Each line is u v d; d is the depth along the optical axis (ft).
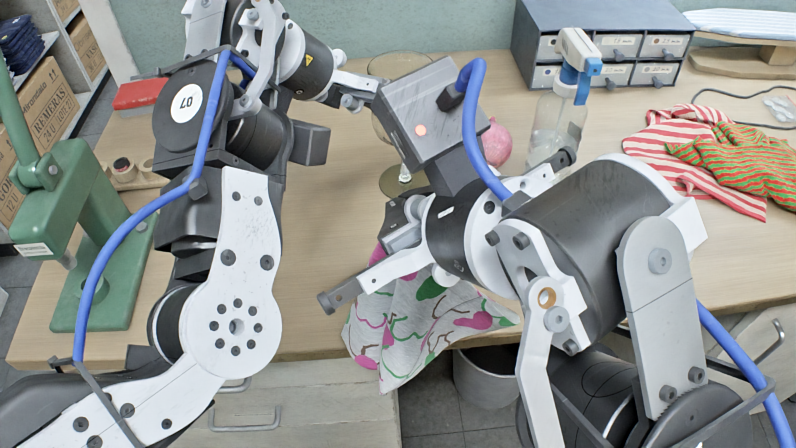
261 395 2.356
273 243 0.973
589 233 0.502
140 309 1.910
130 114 2.760
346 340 1.712
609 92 2.729
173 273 1.066
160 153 0.982
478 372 3.732
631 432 0.547
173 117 0.973
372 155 2.442
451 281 0.885
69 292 1.909
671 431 0.476
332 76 1.383
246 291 0.915
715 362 0.570
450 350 4.831
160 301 1.009
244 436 2.871
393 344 1.420
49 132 6.583
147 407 0.768
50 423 0.683
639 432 0.500
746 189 2.124
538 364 0.479
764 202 2.133
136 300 1.939
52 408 0.682
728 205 2.144
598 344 0.731
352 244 2.088
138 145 2.588
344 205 2.233
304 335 1.819
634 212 0.513
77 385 0.717
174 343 0.887
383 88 0.732
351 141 2.518
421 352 1.500
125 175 2.314
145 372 0.883
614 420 0.544
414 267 0.844
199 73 0.975
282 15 1.142
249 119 1.020
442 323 1.516
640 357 0.477
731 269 1.914
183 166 0.953
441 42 3.007
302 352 1.790
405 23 2.891
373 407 2.580
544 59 2.600
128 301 1.877
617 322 0.524
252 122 1.030
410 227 0.917
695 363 0.500
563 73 1.850
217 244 0.905
